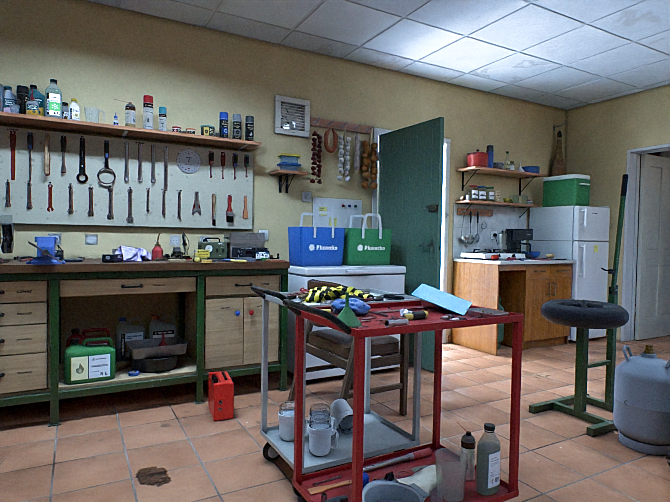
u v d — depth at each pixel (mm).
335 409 2301
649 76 4476
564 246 4994
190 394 3168
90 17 3227
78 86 3206
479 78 4611
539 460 2300
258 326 3204
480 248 5058
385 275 3693
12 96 2981
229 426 2648
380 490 1700
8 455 2259
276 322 3267
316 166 4014
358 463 1406
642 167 5112
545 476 2145
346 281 3524
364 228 3768
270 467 2185
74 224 3186
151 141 3441
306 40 3789
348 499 1703
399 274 3776
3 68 3003
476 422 2767
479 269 4556
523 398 3202
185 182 3527
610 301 2982
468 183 4954
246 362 3172
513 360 1740
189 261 3074
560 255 5035
